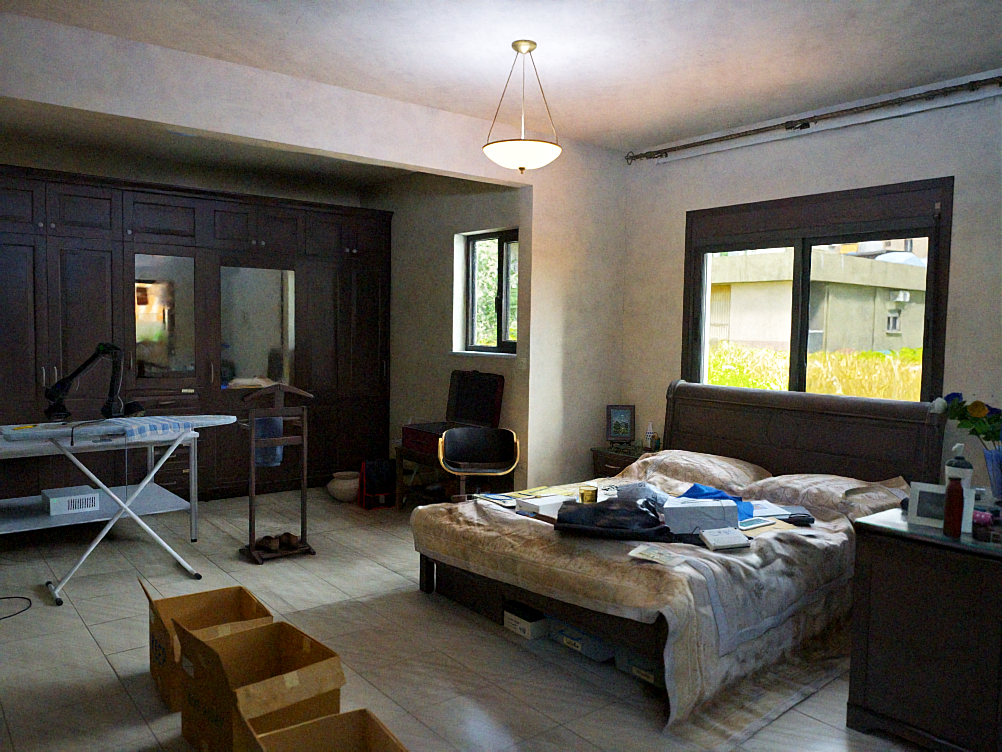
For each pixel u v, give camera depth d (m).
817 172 4.694
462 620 3.801
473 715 2.875
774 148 4.918
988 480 4.002
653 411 5.760
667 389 5.432
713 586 3.012
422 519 4.046
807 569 3.406
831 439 4.489
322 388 6.836
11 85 3.424
